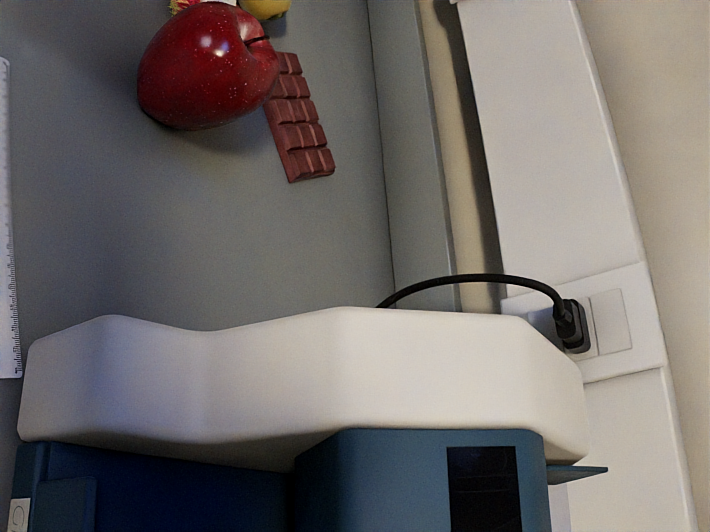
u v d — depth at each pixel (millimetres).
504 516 245
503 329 279
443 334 273
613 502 447
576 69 561
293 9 624
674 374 494
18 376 300
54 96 361
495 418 262
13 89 337
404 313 274
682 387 488
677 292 510
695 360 488
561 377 312
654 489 434
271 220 509
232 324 442
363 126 683
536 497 252
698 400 478
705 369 481
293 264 518
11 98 335
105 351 267
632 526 435
